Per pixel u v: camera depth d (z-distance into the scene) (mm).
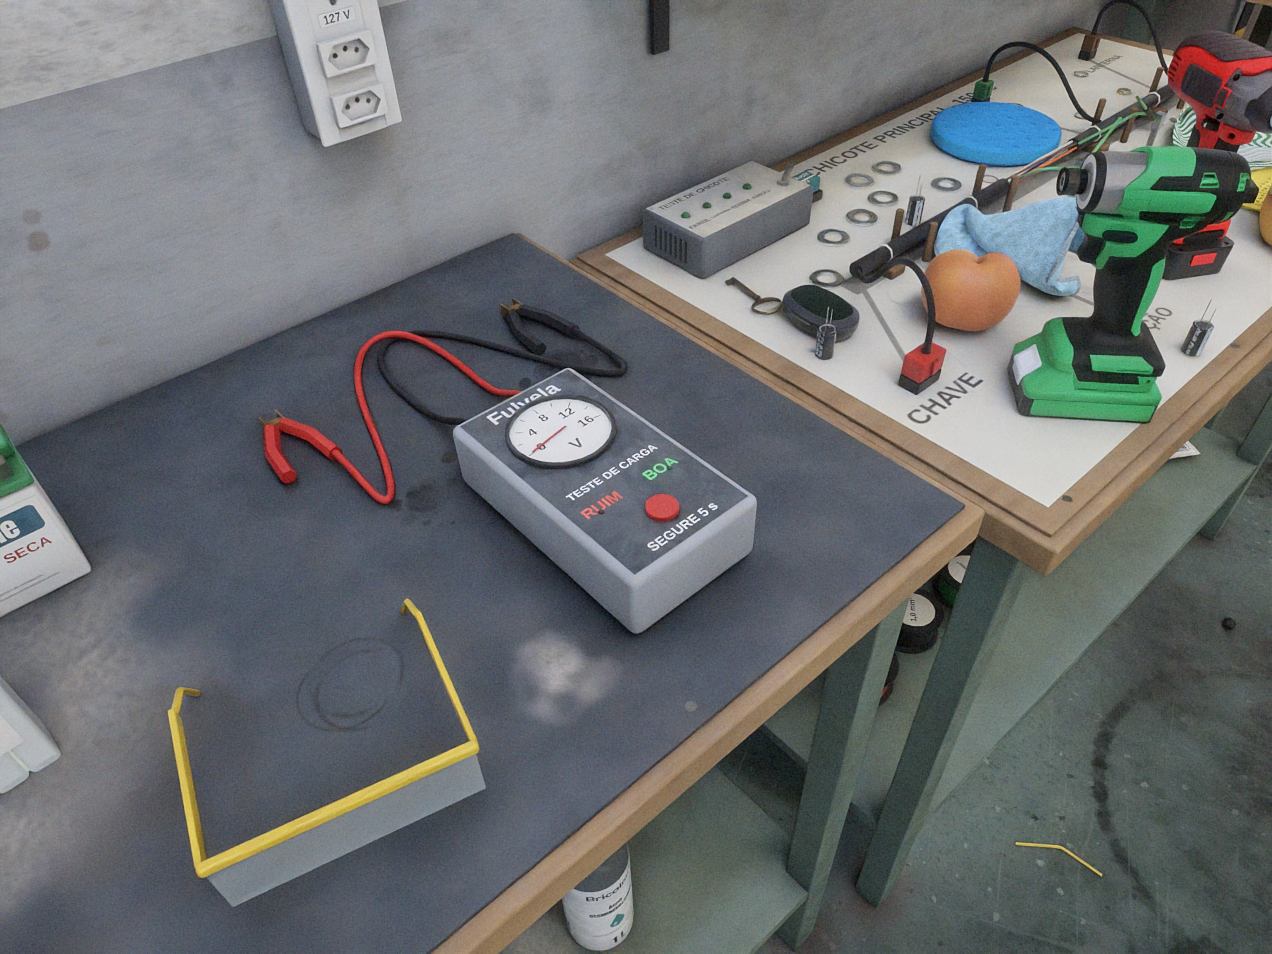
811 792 970
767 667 562
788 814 1390
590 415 648
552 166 966
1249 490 1855
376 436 723
